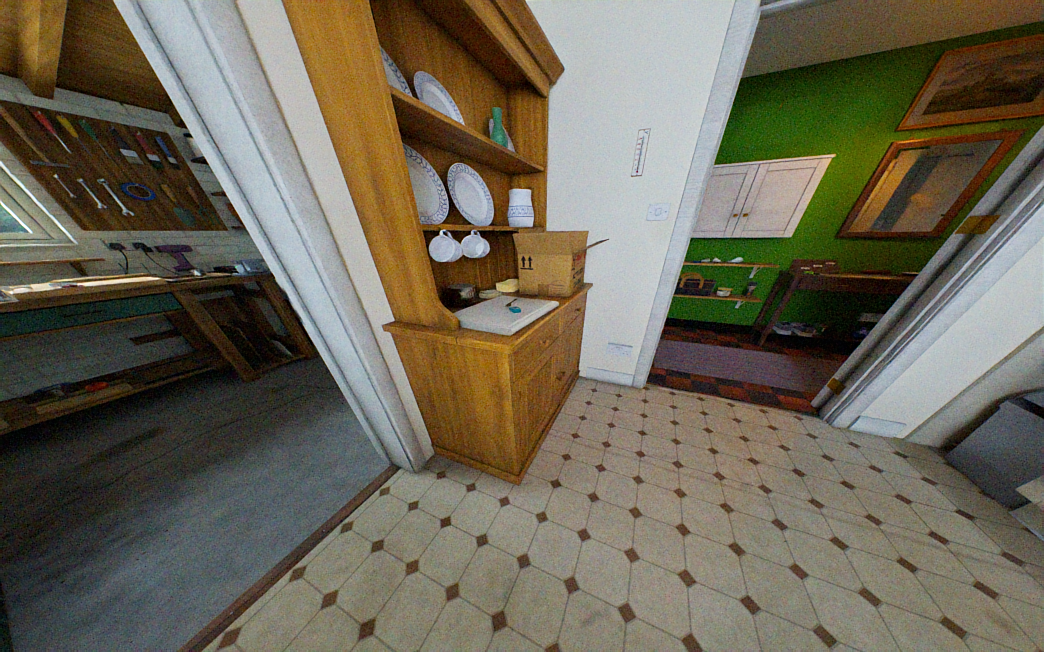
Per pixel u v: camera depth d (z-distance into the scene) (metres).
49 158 1.322
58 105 1.323
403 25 0.663
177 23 0.414
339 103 0.534
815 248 2.043
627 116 1.043
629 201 1.189
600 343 1.641
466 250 0.843
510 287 1.226
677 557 0.813
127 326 1.642
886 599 0.715
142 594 0.744
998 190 0.888
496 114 0.881
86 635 0.669
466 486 1.050
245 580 0.772
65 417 1.484
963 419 1.115
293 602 0.724
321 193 0.596
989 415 1.075
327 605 0.717
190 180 1.723
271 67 0.484
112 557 0.831
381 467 1.140
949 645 0.635
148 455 1.219
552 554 0.824
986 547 0.828
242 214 0.595
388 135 0.529
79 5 1.006
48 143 1.312
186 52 0.436
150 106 1.542
